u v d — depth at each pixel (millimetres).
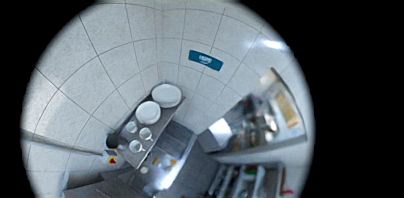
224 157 1301
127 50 191
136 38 165
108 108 318
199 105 676
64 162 121
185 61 371
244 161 889
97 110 258
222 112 561
